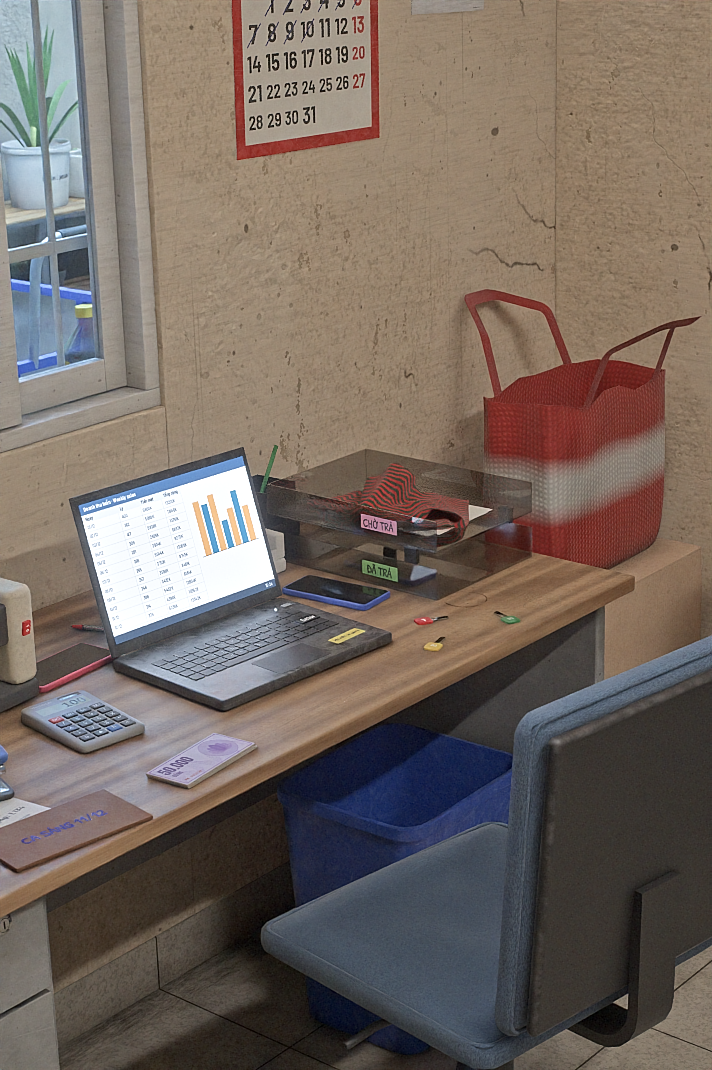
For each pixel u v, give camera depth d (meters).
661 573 3.753
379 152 3.517
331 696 2.733
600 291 3.939
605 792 2.364
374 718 2.697
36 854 2.309
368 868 3.154
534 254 3.933
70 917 3.270
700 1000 3.385
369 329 3.584
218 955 3.565
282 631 2.914
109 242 3.137
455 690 3.420
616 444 3.671
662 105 3.745
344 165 3.451
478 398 3.877
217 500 2.983
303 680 2.789
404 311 3.652
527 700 3.324
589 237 3.923
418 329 3.693
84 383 3.151
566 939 2.402
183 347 3.231
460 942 2.661
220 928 3.562
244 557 3.007
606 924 2.451
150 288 3.164
